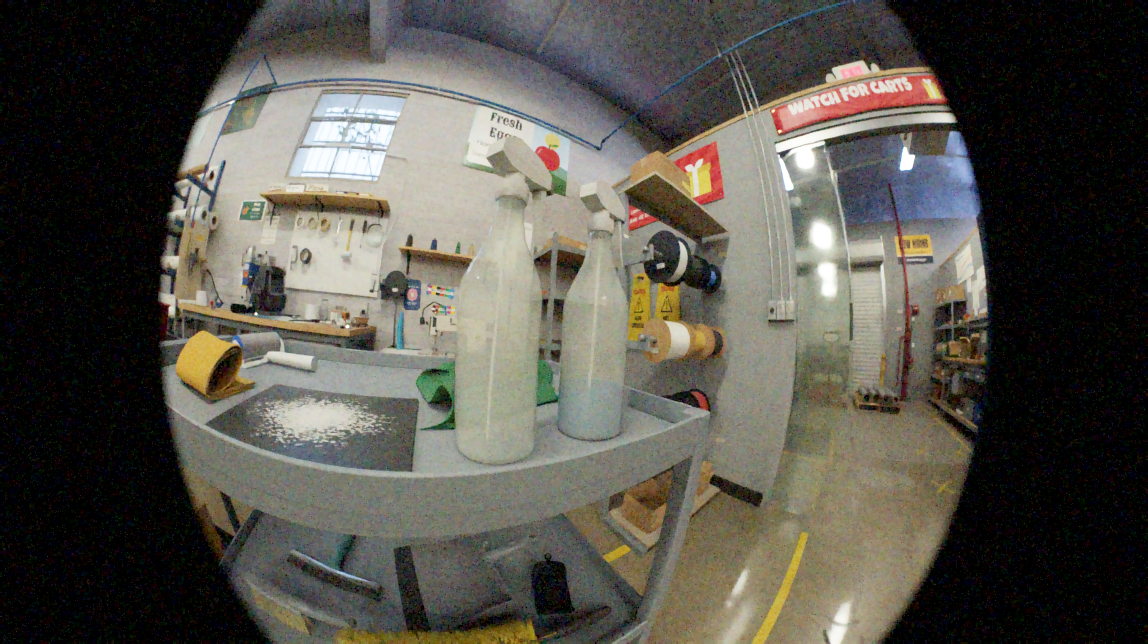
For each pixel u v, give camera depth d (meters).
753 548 0.797
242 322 0.547
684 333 1.174
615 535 1.093
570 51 2.234
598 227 0.304
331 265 1.379
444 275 1.984
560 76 2.581
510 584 0.353
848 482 0.907
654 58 2.200
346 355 0.410
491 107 2.117
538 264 2.480
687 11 1.441
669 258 1.137
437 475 0.120
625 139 3.187
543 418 0.333
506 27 1.825
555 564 0.411
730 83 2.219
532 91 2.378
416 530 0.110
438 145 1.872
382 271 1.674
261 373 0.170
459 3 1.364
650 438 0.218
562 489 0.166
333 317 1.204
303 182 1.122
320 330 0.938
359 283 1.541
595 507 1.345
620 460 0.198
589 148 2.829
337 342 1.034
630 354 2.424
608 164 2.995
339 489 0.083
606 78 2.632
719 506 1.234
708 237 1.719
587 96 2.820
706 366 1.682
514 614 0.281
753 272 1.391
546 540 0.504
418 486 0.112
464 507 0.127
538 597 0.322
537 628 0.258
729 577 0.673
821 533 0.648
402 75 1.535
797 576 0.490
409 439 0.194
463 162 2.012
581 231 2.761
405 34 1.419
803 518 0.841
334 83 1.083
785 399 1.127
